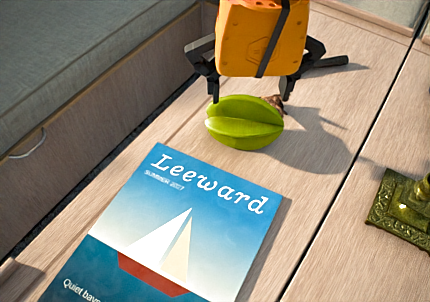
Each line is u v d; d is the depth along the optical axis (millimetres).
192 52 406
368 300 412
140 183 506
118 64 949
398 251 448
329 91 626
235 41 371
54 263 441
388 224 457
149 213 477
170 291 415
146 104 1170
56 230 468
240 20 349
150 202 487
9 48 840
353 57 685
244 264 435
